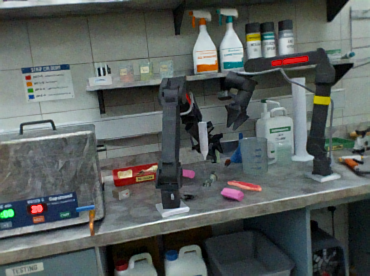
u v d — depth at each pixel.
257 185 1.213
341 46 1.756
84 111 1.528
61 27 1.460
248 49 1.522
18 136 1.013
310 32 1.708
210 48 1.465
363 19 1.760
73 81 1.501
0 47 1.421
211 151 1.523
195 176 1.428
